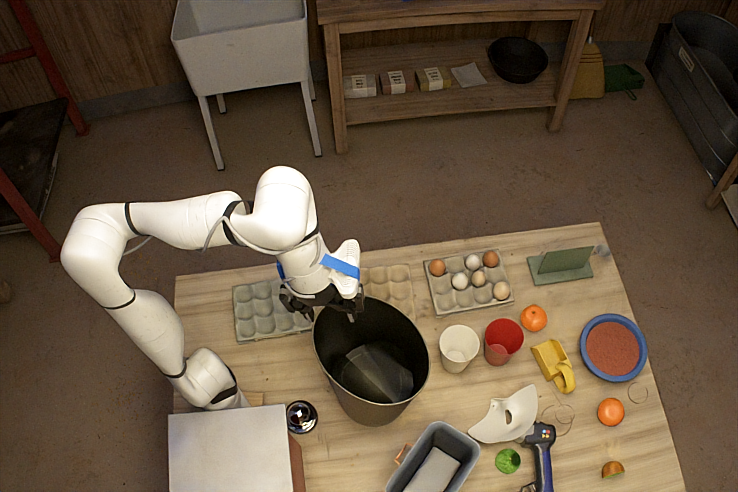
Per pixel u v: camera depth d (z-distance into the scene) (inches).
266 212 27.55
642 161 113.41
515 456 51.35
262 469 42.13
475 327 59.39
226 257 103.40
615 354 54.32
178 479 41.62
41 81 111.40
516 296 61.10
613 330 55.87
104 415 88.00
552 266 60.74
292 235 27.90
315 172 112.96
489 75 114.33
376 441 53.52
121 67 113.58
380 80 110.79
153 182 113.07
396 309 47.75
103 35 105.63
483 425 53.69
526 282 61.94
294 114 121.45
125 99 121.22
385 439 53.61
